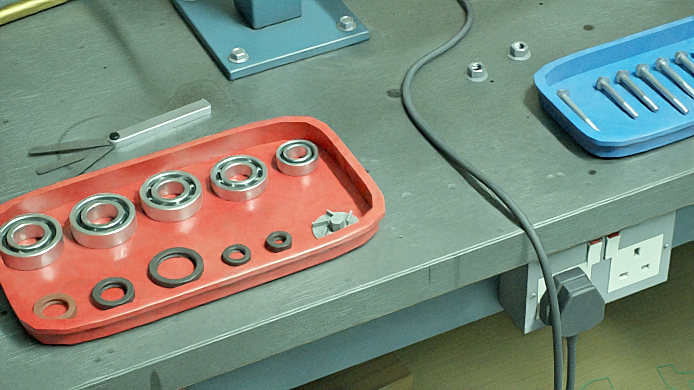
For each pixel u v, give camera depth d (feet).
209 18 4.833
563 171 4.265
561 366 4.245
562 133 4.394
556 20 4.829
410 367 6.807
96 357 3.774
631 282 4.511
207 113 4.506
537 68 4.637
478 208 4.157
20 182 4.296
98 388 3.723
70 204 4.197
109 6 4.962
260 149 4.357
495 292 4.500
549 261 4.295
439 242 4.057
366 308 3.980
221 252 4.032
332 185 4.227
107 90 4.614
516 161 4.304
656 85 4.499
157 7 4.950
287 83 4.616
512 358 6.830
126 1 4.982
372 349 4.405
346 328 4.007
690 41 4.699
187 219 4.136
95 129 4.471
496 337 6.932
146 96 4.586
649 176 4.238
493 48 4.723
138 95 4.591
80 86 4.634
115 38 4.823
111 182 4.219
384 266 3.993
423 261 4.003
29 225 4.068
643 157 4.302
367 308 3.982
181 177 4.215
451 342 6.916
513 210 4.095
